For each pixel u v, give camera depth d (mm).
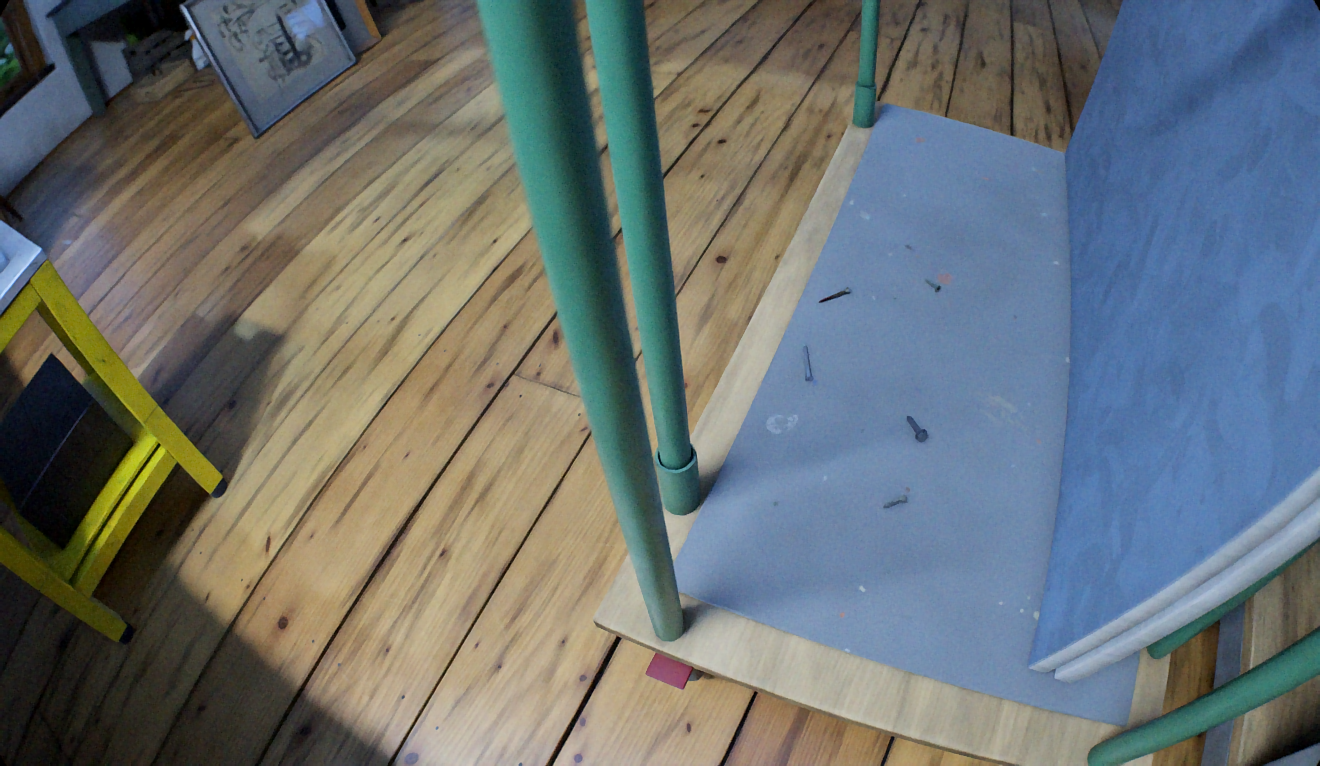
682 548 548
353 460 848
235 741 597
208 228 1304
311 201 1288
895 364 646
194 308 1114
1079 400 558
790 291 727
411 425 877
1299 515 210
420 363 947
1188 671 542
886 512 548
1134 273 495
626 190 323
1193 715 267
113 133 2078
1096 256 618
